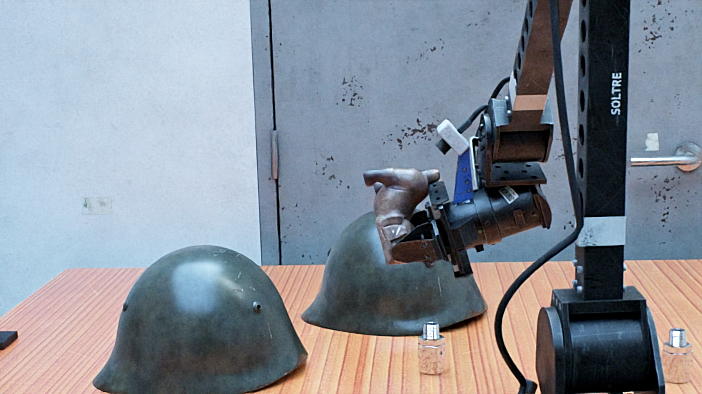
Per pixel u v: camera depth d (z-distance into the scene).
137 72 2.245
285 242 2.292
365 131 2.250
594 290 0.958
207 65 2.238
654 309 1.803
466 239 1.306
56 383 1.544
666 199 2.252
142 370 1.483
